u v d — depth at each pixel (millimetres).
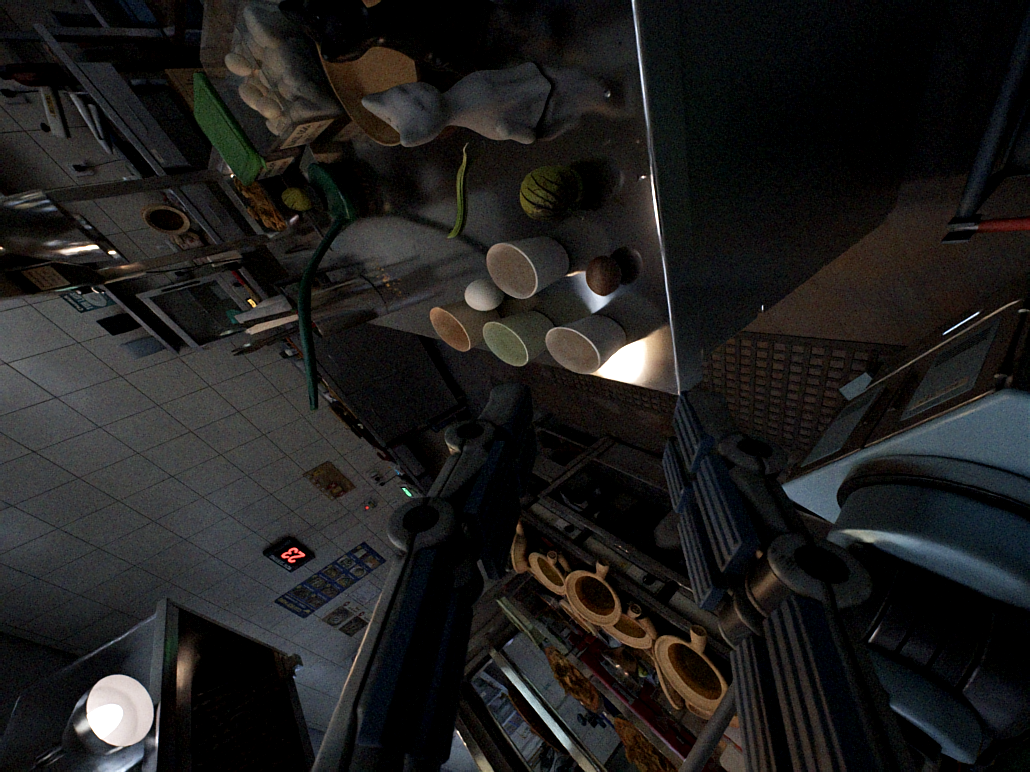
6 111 1792
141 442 2450
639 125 217
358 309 706
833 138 407
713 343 375
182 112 2024
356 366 2685
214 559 2925
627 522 1860
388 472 3664
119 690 1108
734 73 264
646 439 1887
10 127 1810
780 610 67
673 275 272
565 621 1981
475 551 110
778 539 72
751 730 71
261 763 1447
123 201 2101
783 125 330
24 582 2300
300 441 3067
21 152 1849
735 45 255
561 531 1600
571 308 364
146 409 2418
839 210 489
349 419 3215
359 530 3652
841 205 488
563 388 2125
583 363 355
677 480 122
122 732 1046
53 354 2105
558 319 389
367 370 2741
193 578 2872
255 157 500
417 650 62
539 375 2219
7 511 2170
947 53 598
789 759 62
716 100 260
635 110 214
